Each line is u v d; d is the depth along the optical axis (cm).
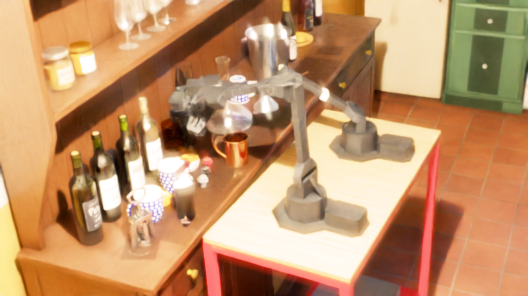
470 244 355.3
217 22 306.8
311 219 216.0
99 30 231.1
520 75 464.2
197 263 224.6
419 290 302.1
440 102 494.8
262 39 320.5
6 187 207.6
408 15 470.6
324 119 277.7
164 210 229.4
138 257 208.7
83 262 207.4
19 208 207.2
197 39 292.7
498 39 456.6
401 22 474.7
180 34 241.9
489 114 476.8
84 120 231.4
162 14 255.8
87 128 233.6
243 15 329.7
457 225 369.5
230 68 326.0
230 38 321.0
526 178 406.5
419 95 494.4
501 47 458.2
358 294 288.5
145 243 212.8
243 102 295.7
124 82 249.0
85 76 209.3
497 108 479.2
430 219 283.2
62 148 223.3
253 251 206.8
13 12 173.0
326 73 320.2
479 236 360.8
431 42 473.1
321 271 198.3
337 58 335.0
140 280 199.6
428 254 291.5
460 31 463.9
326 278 198.9
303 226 215.2
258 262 208.0
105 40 234.9
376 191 232.2
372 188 233.9
